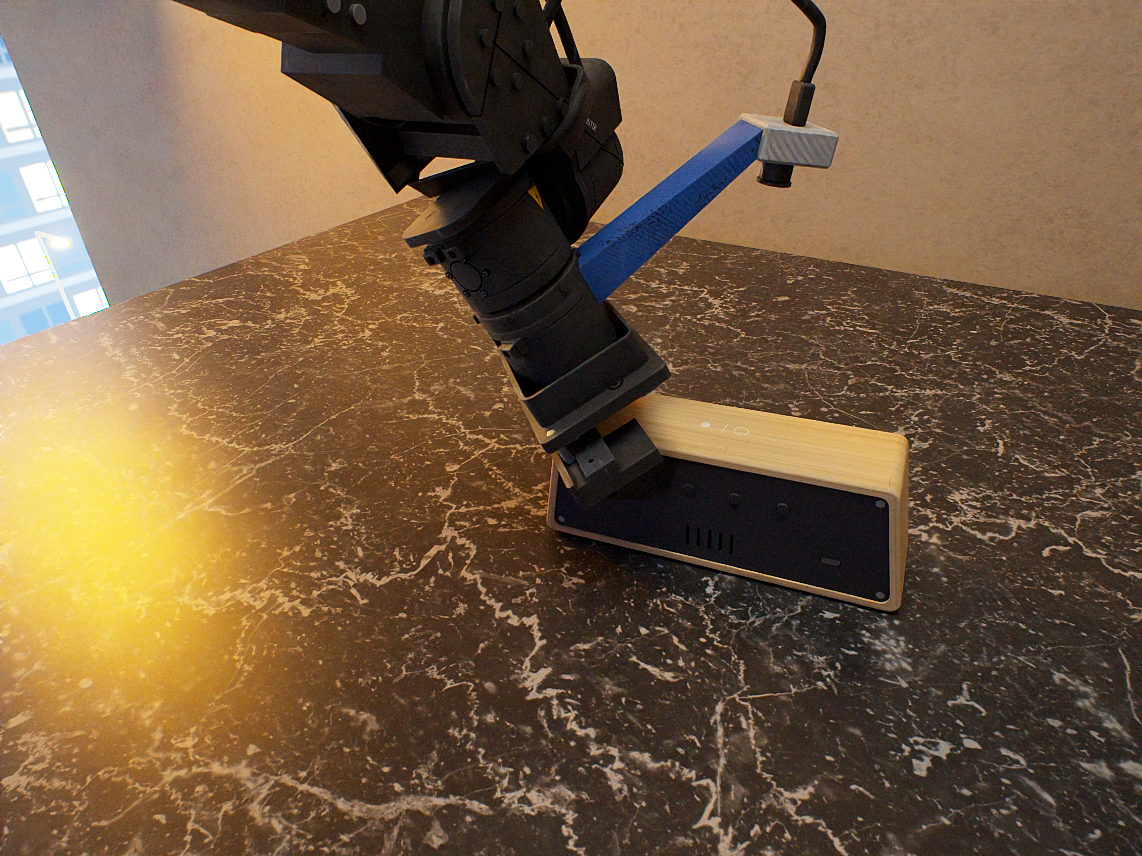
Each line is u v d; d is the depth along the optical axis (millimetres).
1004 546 428
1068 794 305
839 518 373
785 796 311
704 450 389
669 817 306
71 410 620
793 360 628
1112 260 721
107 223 1867
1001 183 744
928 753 323
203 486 519
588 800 314
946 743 327
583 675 367
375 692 365
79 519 494
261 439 566
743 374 612
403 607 412
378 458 537
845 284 757
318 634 399
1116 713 335
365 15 243
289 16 221
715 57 846
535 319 357
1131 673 352
